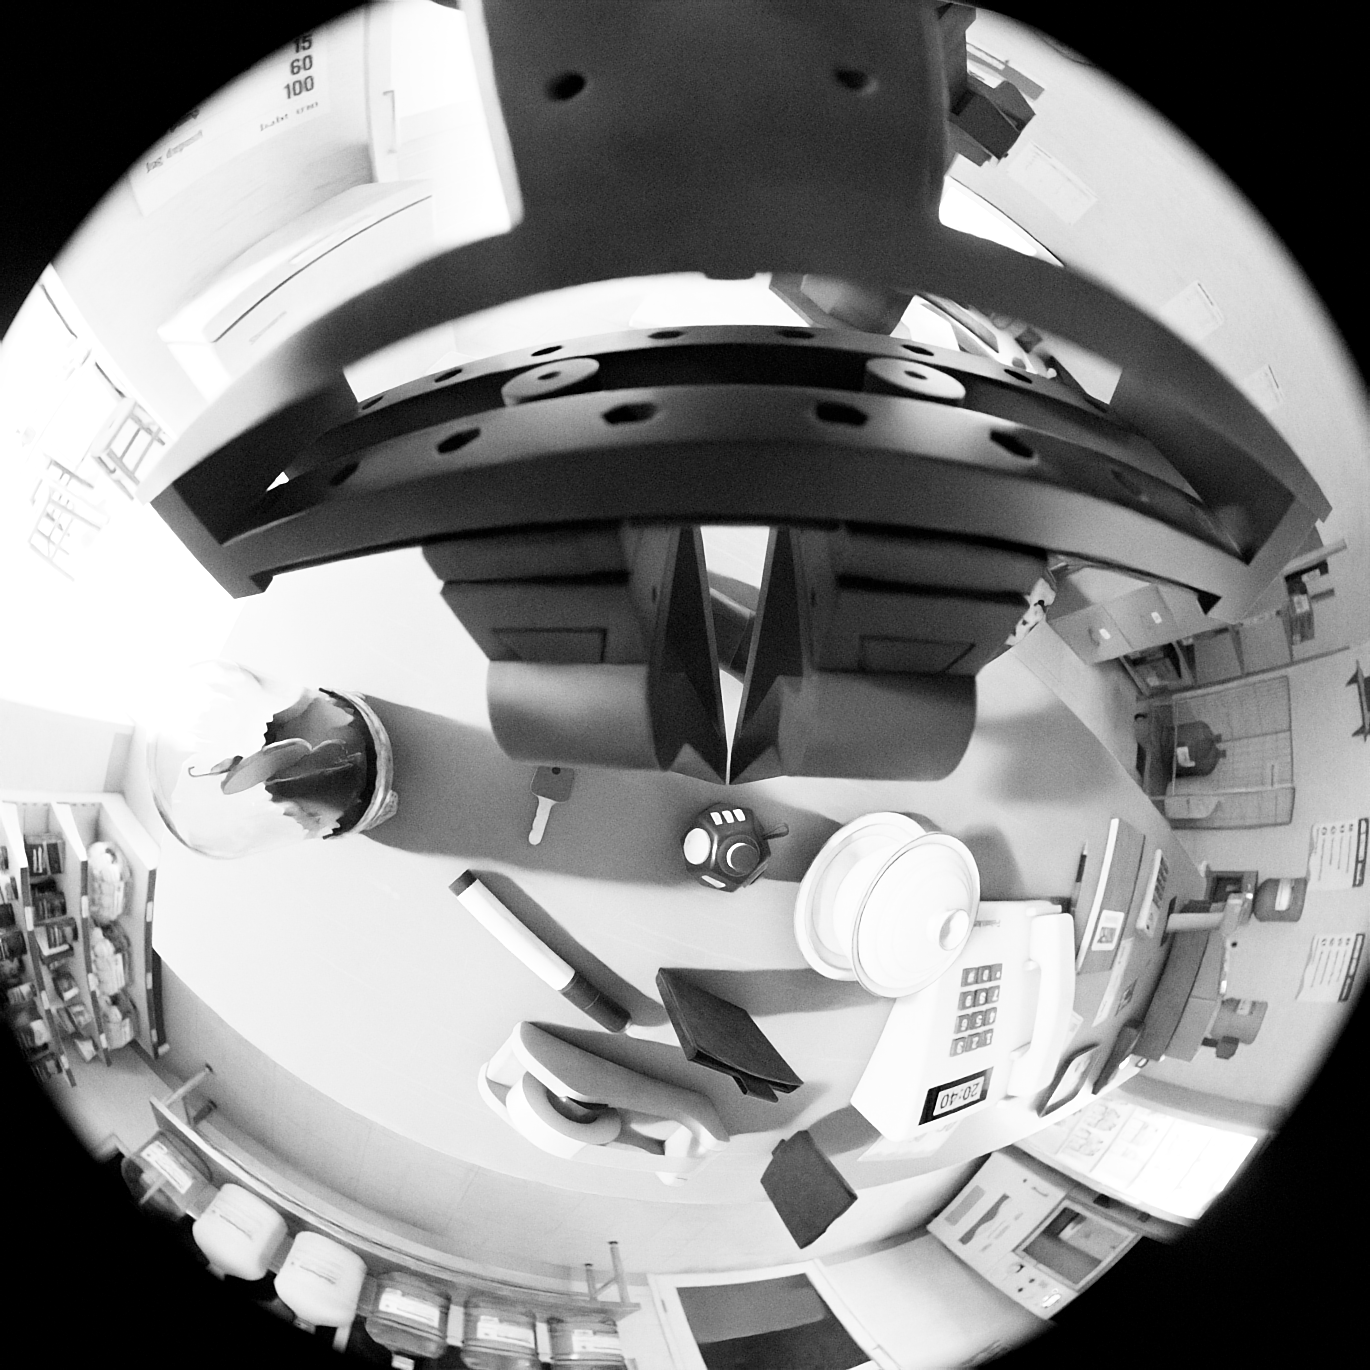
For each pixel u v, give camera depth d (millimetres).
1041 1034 194
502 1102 160
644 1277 616
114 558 742
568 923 226
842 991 251
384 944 196
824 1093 231
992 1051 208
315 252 376
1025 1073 183
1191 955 326
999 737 320
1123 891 334
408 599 238
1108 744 1694
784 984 244
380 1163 632
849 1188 133
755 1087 136
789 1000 242
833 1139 222
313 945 182
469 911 214
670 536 55
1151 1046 282
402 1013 188
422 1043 186
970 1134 243
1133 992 348
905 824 263
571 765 51
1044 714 343
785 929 251
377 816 196
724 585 284
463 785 228
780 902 254
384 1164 635
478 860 222
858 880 219
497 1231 629
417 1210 577
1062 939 235
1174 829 1566
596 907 231
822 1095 230
